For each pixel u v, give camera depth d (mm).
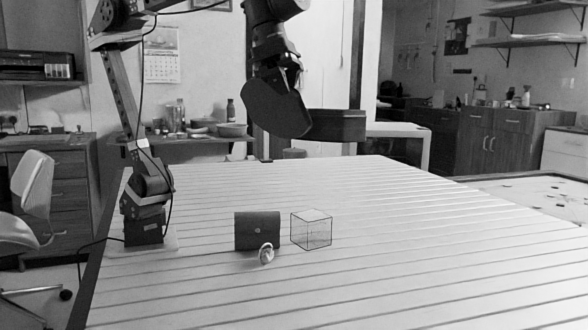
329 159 2156
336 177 1770
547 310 781
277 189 1565
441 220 1260
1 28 2571
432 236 1138
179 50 3012
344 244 1065
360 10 3409
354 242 1079
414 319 741
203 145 3208
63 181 2414
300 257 983
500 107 4048
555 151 3465
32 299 2174
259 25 704
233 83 3190
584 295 849
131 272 894
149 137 2720
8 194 2816
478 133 4150
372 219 1256
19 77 2396
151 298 794
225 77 3160
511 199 1875
